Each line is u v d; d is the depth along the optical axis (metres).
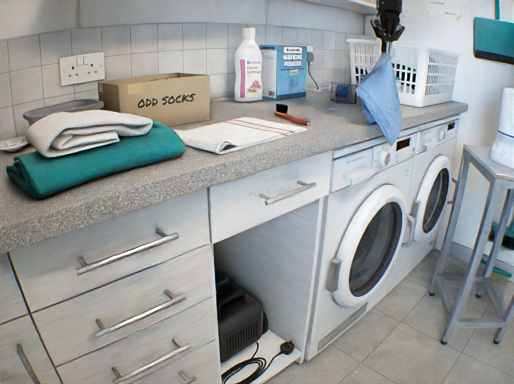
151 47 1.138
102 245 0.613
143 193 0.595
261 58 1.316
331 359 1.346
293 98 1.450
